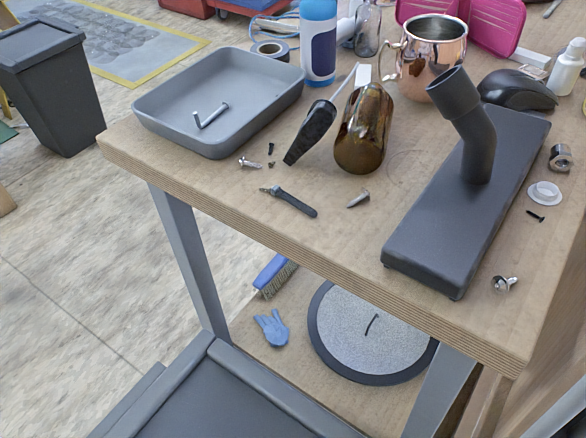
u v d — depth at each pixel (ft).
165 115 2.020
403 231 1.373
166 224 2.378
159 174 1.806
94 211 5.355
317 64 2.047
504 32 2.173
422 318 1.347
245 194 1.667
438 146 1.806
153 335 4.199
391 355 3.322
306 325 3.543
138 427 2.015
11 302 4.523
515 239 1.465
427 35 2.021
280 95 1.907
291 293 3.752
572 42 1.871
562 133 1.826
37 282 4.678
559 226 1.494
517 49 2.231
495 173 1.531
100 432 2.011
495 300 1.314
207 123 1.950
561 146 1.668
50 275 4.733
